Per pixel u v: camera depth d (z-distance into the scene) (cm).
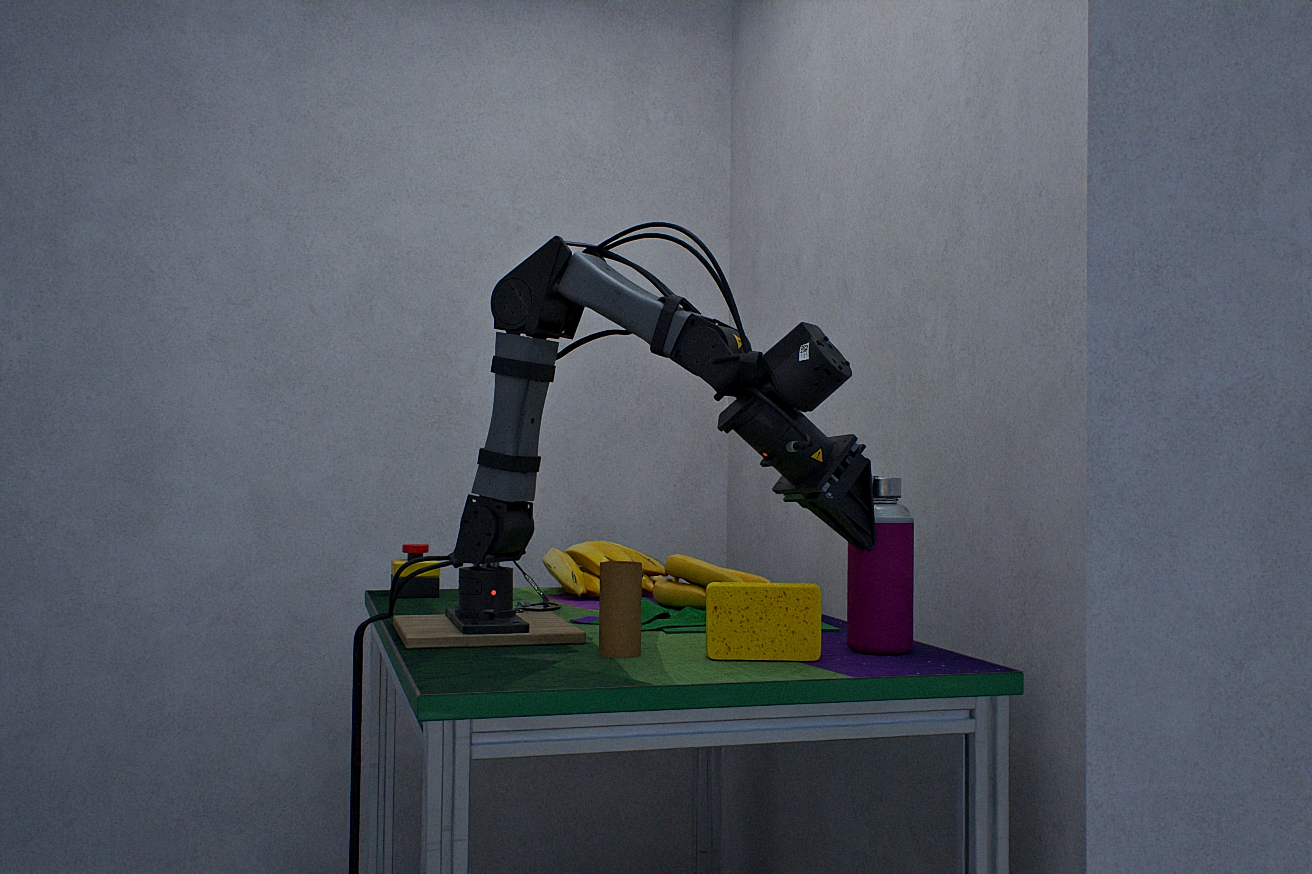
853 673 121.0
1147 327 122.0
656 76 229.7
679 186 230.3
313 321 213.4
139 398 206.2
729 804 226.7
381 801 193.0
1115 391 120.9
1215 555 123.3
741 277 225.2
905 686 119.8
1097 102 121.2
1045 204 127.8
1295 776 125.0
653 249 228.8
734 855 223.4
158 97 208.0
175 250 208.1
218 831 207.7
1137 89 122.3
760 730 116.7
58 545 202.6
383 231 216.7
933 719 122.4
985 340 139.2
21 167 202.6
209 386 208.9
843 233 179.4
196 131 209.4
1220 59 124.8
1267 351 125.4
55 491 202.7
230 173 210.6
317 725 212.0
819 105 189.4
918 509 154.5
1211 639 123.0
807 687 117.0
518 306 140.1
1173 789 121.5
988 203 139.1
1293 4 127.1
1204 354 123.5
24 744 200.7
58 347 203.3
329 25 215.2
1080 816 120.0
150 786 205.2
